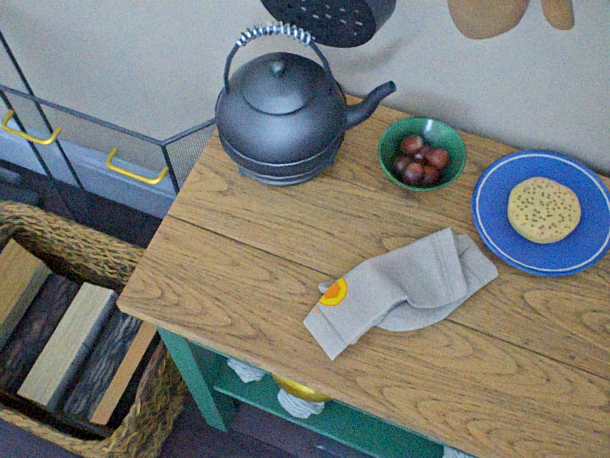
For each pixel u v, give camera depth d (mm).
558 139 993
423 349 889
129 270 1412
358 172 1006
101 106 1430
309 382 876
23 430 1501
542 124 981
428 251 926
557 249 937
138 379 1262
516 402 856
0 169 1753
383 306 869
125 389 1245
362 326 866
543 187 959
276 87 892
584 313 904
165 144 1110
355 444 1204
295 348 894
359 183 998
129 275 1434
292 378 891
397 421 864
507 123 1007
